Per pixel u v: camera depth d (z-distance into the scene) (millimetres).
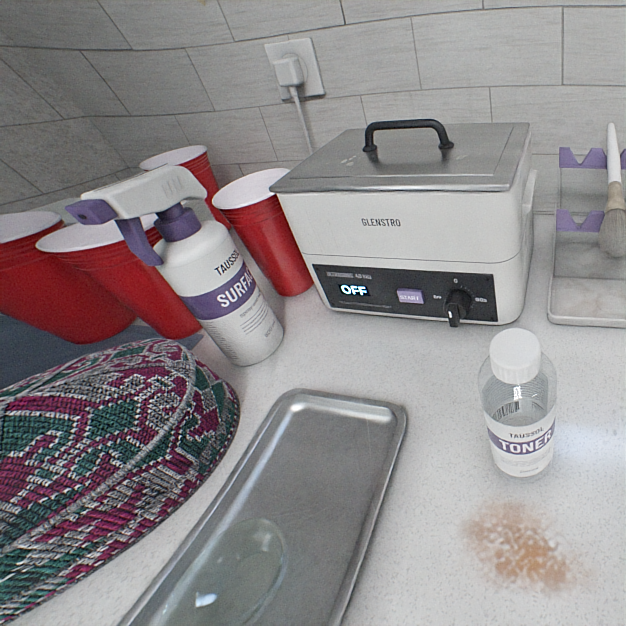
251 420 326
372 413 325
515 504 267
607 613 207
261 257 422
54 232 340
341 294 412
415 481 284
